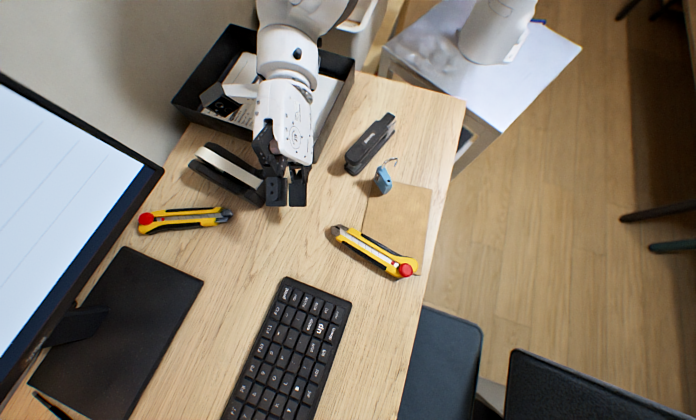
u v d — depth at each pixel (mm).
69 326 311
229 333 364
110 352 344
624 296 1082
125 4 351
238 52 540
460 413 552
